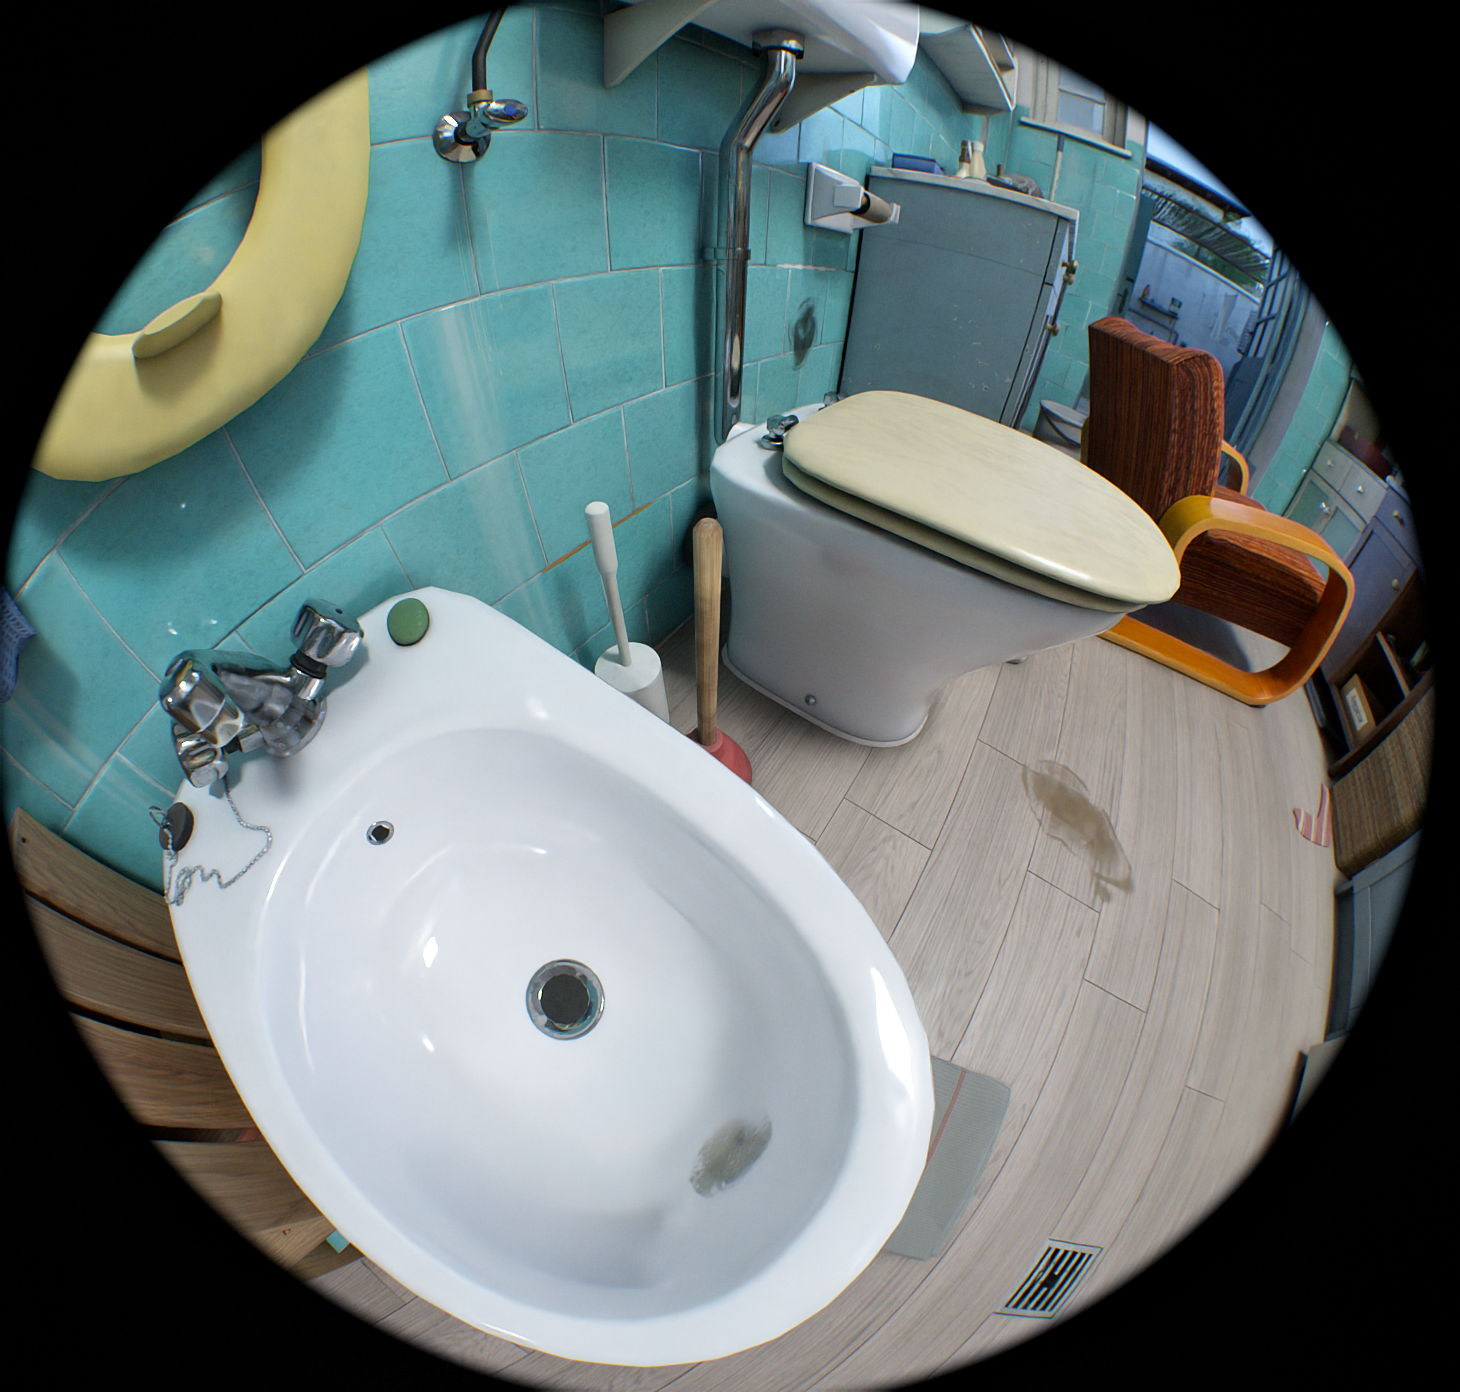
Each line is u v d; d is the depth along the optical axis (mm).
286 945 184
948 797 643
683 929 297
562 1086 241
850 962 186
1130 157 519
